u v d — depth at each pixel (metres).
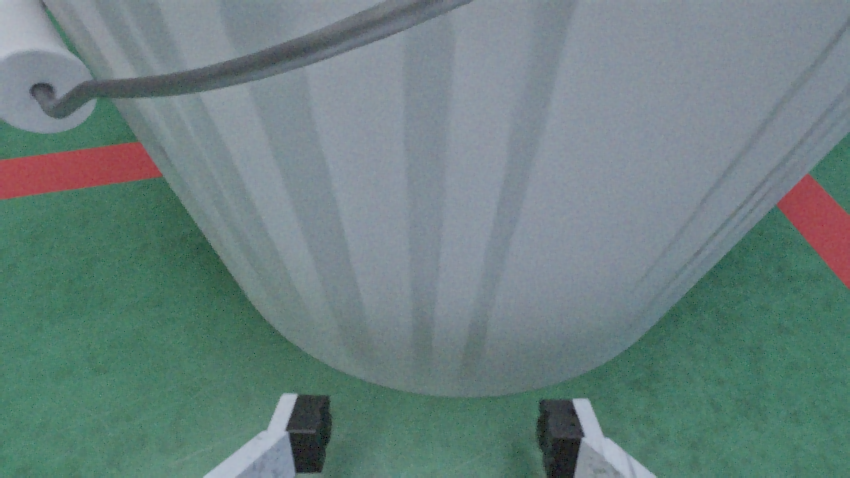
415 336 0.148
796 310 0.222
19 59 0.082
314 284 0.137
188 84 0.059
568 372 0.190
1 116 0.086
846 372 0.204
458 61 0.066
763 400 0.197
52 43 0.090
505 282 0.116
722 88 0.072
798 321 0.219
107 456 0.185
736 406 0.195
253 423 0.192
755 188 0.104
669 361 0.207
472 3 0.059
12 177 0.276
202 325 0.219
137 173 0.278
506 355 0.158
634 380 0.202
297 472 0.144
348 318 0.149
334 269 0.124
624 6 0.059
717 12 0.060
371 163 0.086
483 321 0.135
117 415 0.194
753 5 0.060
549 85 0.068
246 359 0.209
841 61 0.074
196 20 0.071
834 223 0.253
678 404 0.196
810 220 0.254
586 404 0.145
